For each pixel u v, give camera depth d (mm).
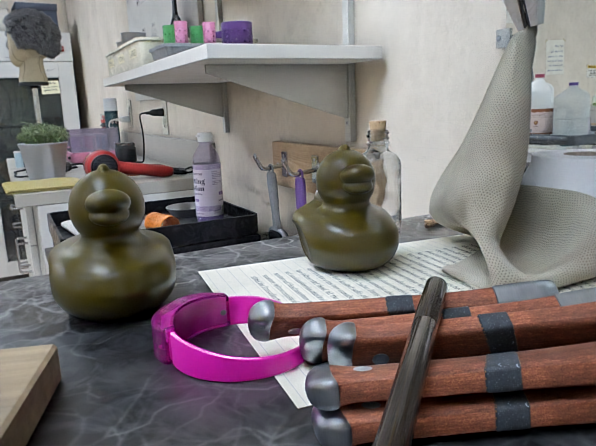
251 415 220
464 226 391
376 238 381
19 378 218
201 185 1254
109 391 243
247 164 1352
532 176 431
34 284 400
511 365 195
